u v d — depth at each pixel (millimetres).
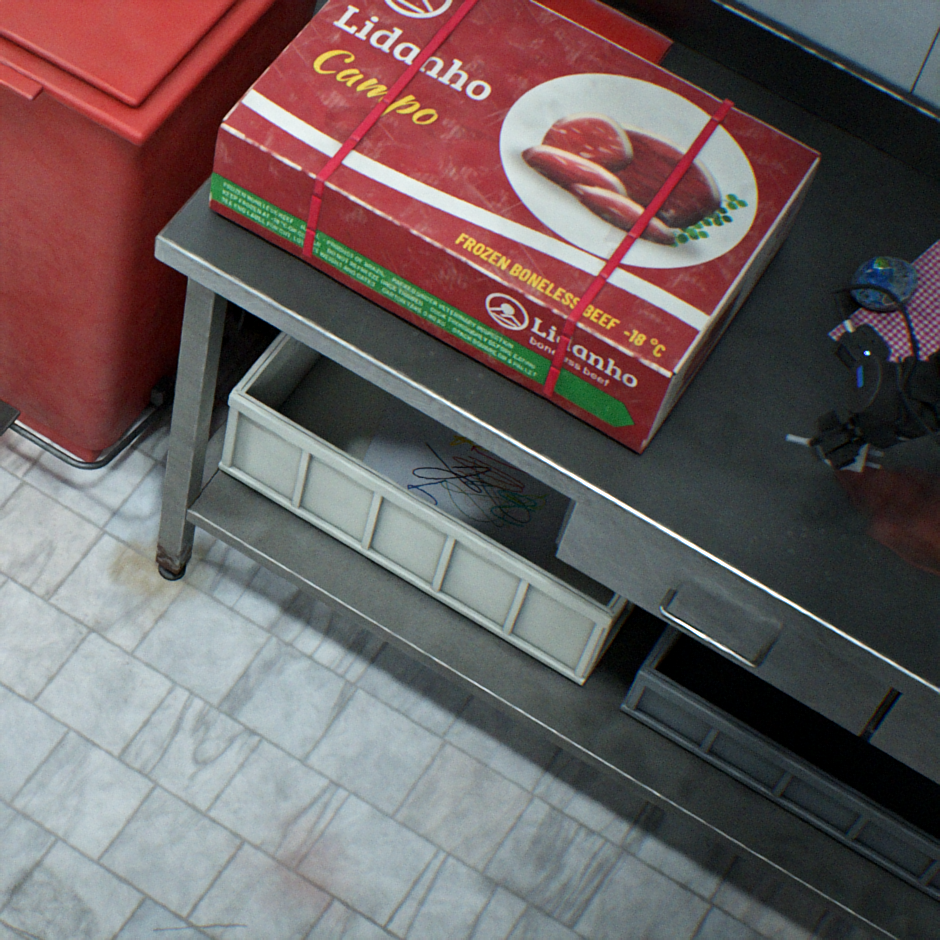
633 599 2964
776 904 3427
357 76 2911
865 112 3065
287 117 2873
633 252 2779
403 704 3593
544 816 3499
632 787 3306
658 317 2729
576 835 3483
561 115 2887
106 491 3781
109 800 3500
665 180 2839
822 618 2717
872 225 3026
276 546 3481
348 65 2920
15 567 3705
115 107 2997
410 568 3433
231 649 3637
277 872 3445
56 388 3667
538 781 3529
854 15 2997
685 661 3378
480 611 3400
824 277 2979
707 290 2752
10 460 3808
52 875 3435
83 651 3630
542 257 2771
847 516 2791
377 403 3602
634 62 2936
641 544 2873
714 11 3106
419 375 2884
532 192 2822
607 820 3496
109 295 3368
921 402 2456
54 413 3735
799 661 2842
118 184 3133
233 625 3659
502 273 2757
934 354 2477
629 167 2847
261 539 3487
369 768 3536
